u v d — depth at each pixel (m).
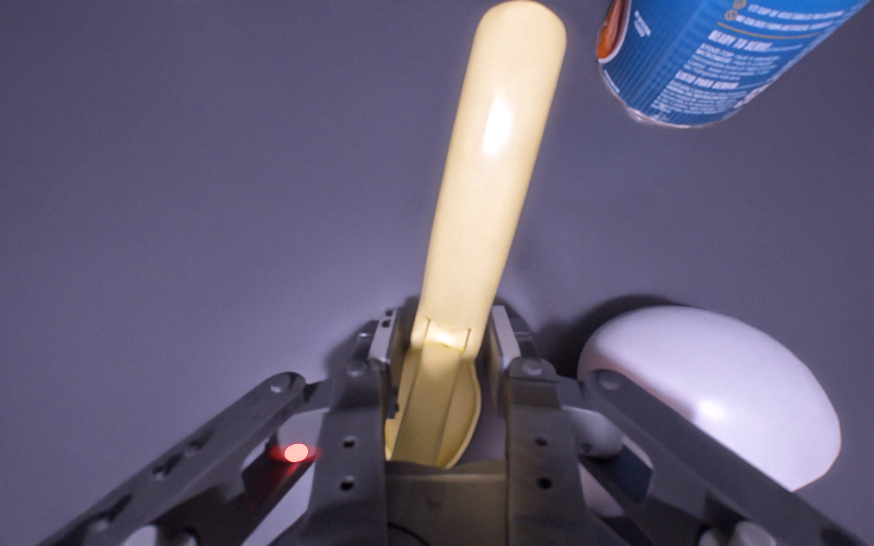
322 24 0.211
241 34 0.211
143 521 0.060
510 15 0.091
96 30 0.215
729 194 0.183
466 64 0.203
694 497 0.068
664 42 0.155
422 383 0.120
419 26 0.209
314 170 0.192
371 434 0.071
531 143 0.095
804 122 0.190
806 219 0.180
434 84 0.201
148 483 0.067
